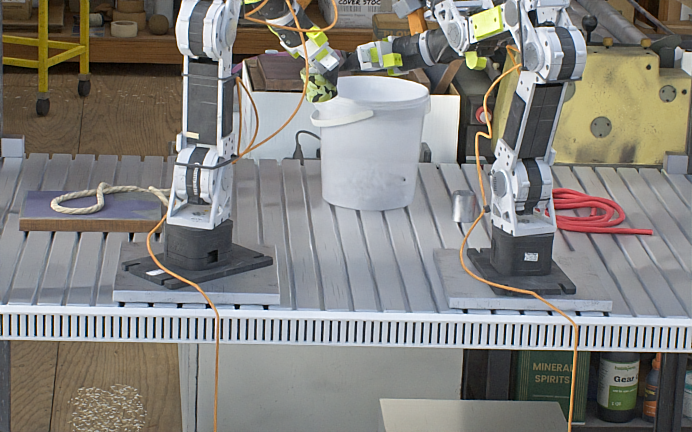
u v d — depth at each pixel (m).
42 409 4.910
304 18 3.401
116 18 8.432
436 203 3.681
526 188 3.181
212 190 3.147
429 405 3.813
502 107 4.247
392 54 3.364
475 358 4.969
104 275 3.213
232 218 3.541
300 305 3.116
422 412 3.779
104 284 3.171
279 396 4.273
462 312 3.120
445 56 3.375
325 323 3.079
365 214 3.596
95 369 5.178
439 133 4.348
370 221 3.556
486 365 4.526
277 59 4.453
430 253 3.395
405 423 3.724
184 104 3.158
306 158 4.320
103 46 8.285
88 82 7.975
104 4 8.538
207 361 4.235
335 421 4.301
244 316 3.067
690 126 3.930
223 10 3.096
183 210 3.207
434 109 4.333
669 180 3.908
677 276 3.333
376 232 3.495
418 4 3.392
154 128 7.548
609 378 4.583
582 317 3.127
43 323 3.054
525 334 3.103
